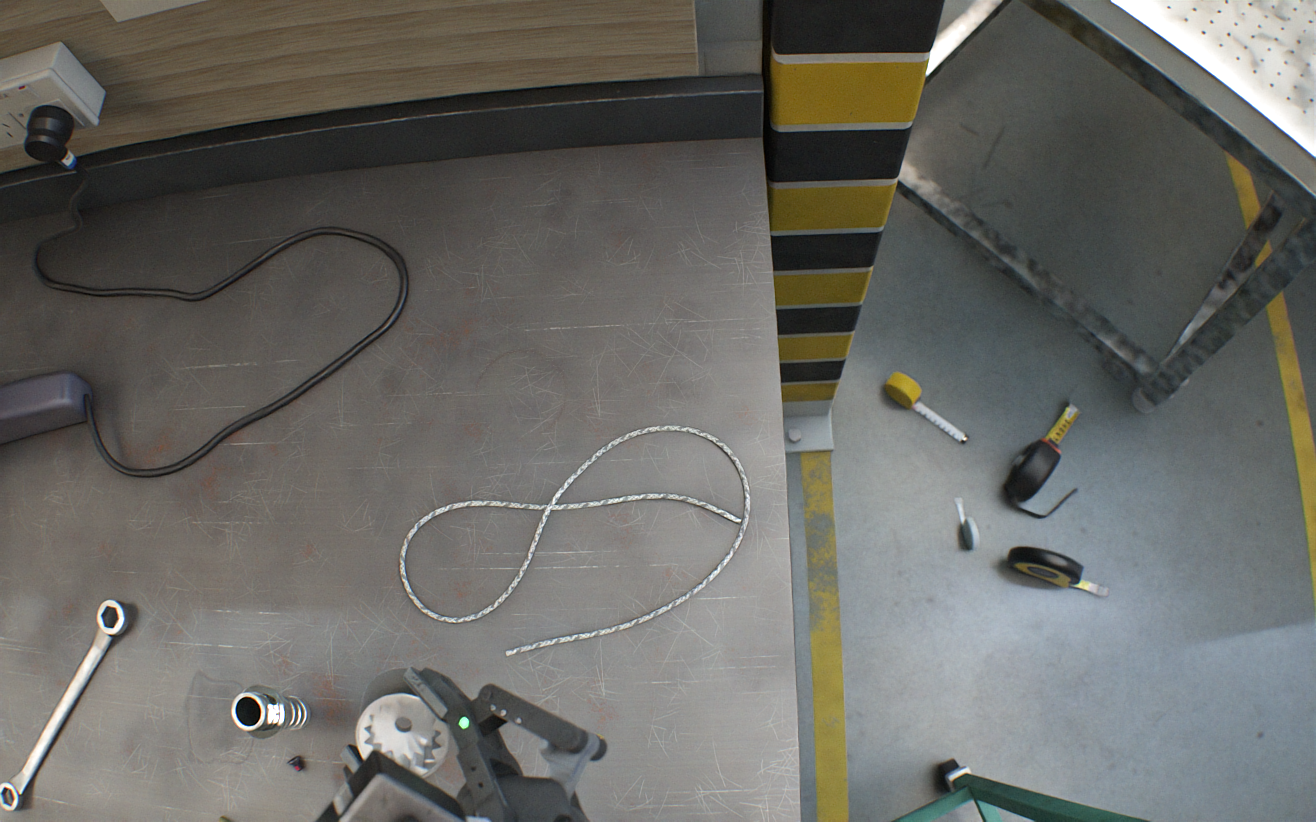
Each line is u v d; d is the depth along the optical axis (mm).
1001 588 1562
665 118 788
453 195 822
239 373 783
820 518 1619
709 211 802
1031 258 1612
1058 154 1808
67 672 708
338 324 791
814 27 689
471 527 731
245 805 670
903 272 1747
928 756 1484
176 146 781
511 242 804
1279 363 1647
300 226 824
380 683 466
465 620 706
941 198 1661
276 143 784
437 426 758
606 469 740
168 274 819
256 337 793
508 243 804
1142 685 1489
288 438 762
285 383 778
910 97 776
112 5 576
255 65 671
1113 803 1430
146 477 759
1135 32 992
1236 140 988
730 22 704
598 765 671
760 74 772
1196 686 1479
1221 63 943
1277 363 1648
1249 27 958
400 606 715
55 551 743
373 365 777
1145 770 1442
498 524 731
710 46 737
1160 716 1469
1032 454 1525
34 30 583
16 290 830
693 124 798
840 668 1540
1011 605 1552
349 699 694
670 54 699
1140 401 1605
